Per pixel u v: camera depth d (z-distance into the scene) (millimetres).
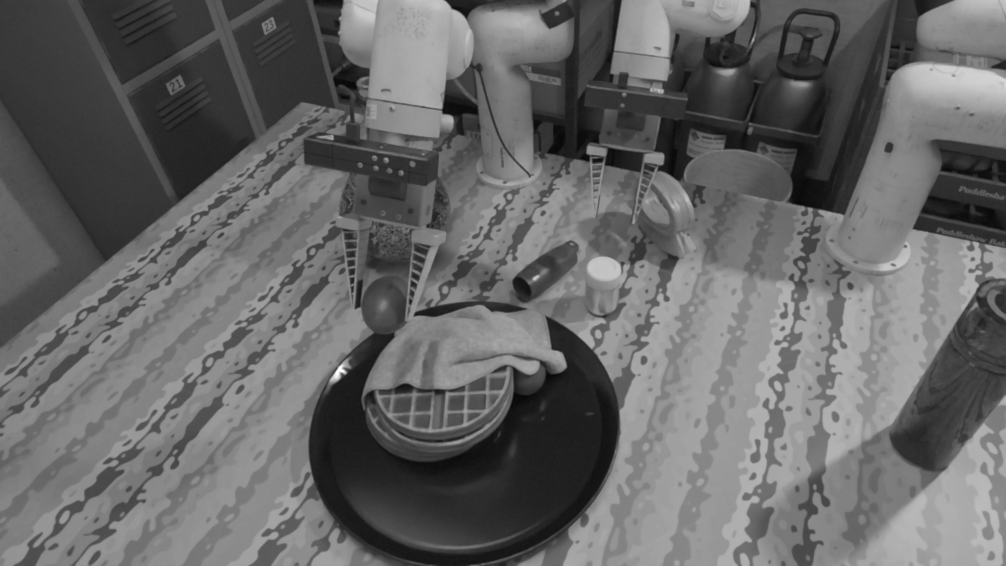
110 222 1676
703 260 1084
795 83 1942
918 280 1034
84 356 993
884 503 784
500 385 826
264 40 1598
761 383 910
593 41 2104
